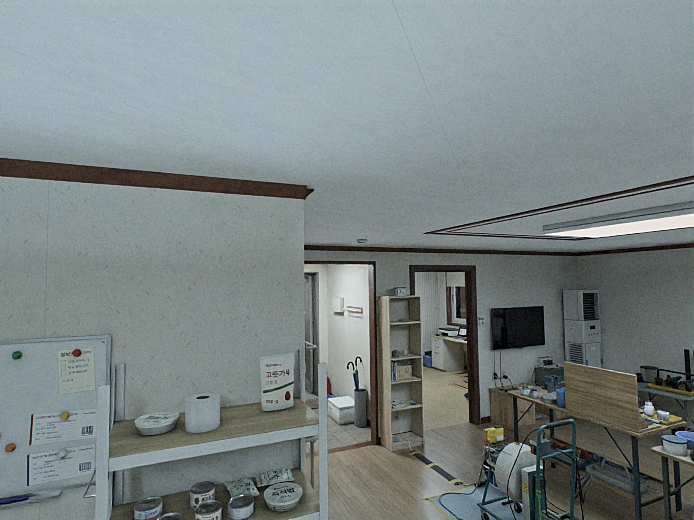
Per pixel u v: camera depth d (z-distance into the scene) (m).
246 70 0.776
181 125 1.038
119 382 1.409
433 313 9.291
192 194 1.550
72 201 1.391
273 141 1.163
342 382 6.024
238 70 0.775
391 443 4.361
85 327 1.387
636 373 4.997
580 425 5.089
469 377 5.252
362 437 4.785
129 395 1.429
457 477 3.778
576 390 3.179
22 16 0.614
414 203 2.105
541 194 1.928
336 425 5.201
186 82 0.819
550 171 1.524
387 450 4.406
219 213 1.587
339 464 4.081
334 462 4.128
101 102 0.903
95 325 1.399
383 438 4.522
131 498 1.415
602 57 0.748
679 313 4.851
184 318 1.515
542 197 1.998
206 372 1.537
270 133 1.101
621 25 0.655
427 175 1.556
